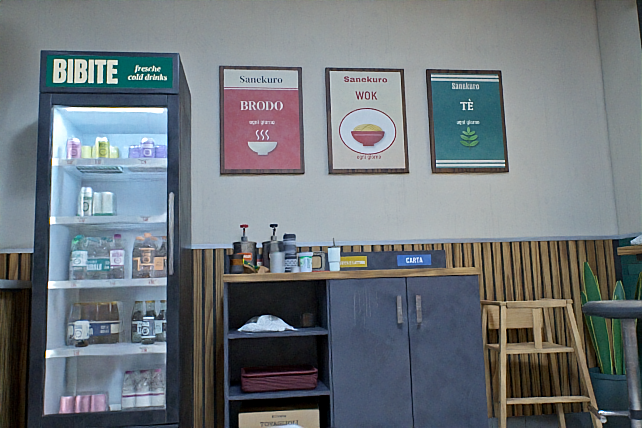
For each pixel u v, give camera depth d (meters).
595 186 3.623
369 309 2.819
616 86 3.594
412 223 3.439
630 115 3.468
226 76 3.392
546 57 3.706
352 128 3.446
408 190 3.464
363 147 3.438
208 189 3.313
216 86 3.404
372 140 3.451
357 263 3.336
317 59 3.507
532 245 3.509
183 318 2.777
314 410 2.788
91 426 2.480
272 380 2.781
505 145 3.556
